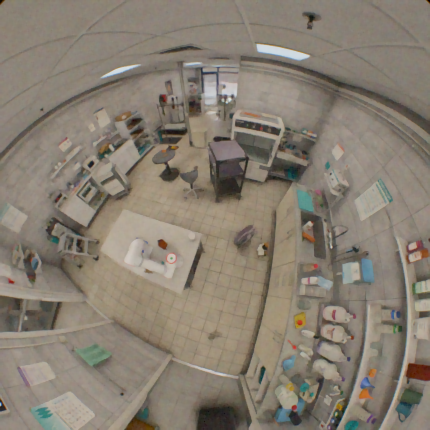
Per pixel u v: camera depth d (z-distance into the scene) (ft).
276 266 5.778
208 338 4.889
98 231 7.804
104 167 7.345
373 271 2.022
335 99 4.039
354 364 1.132
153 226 5.171
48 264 4.941
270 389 1.869
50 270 4.612
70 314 4.478
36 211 4.085
